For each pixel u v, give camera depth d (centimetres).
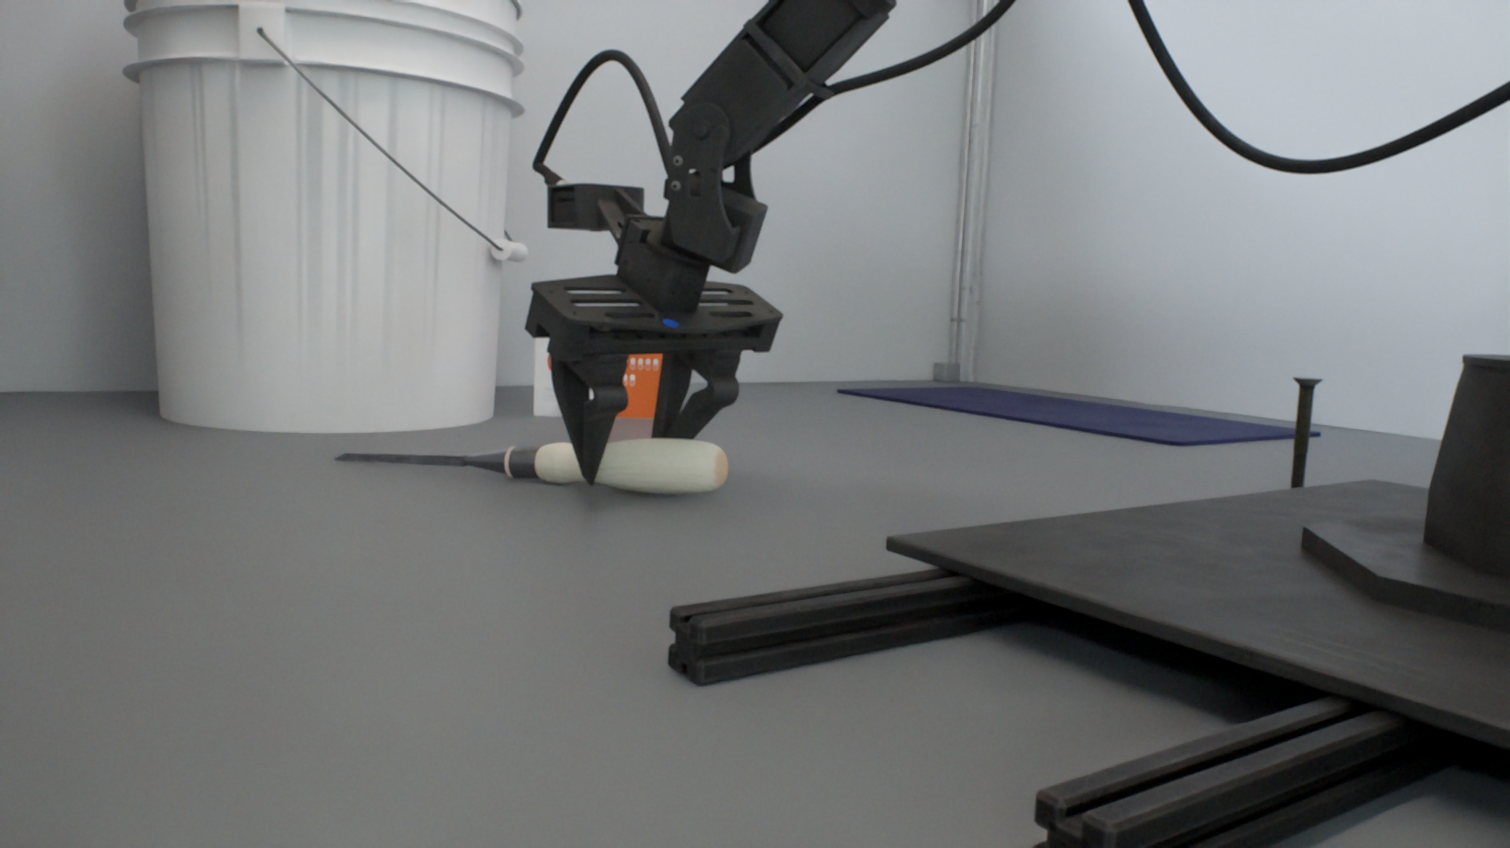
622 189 65.3
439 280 87.9
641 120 134.3
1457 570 38.8
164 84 82.6
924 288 163.4
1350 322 121.6
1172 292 139.5
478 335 93.0
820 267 152.2
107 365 105.6
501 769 27.9
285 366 83.3
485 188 91.4
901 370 162.7
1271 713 34.2
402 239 85.1
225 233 82.1
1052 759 30.0
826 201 151.4
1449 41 112.6
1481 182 110.6
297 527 53.2
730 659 34.8
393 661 35.4
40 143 100.6
